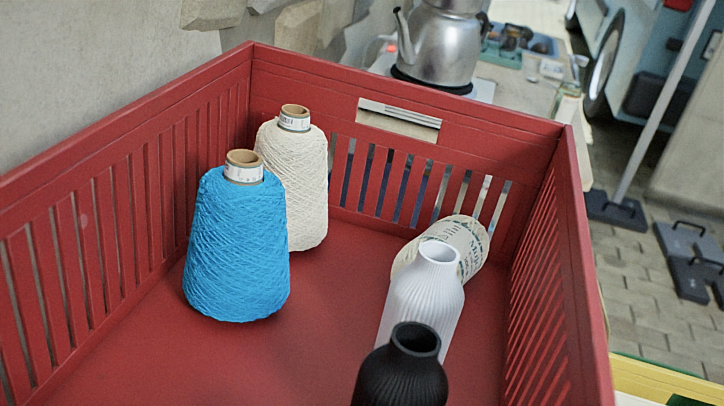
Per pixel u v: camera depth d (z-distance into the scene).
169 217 0.611
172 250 0.640
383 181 1.118
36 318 0.439
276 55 0.697
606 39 3.562
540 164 0.698
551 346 0.441
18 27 0.458
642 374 0.795
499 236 0.763
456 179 0.732
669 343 1.841
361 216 0.792
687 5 2.450
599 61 3.630
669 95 2.235
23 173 0.382
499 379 0.608
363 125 0.721
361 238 0.778
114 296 0.546
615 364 0.796
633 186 2.838
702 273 2.189
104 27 0.560
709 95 2.223
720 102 2.227
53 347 0.477
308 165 0.646
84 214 0.463
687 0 2.440
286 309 0.633
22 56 0.471
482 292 0.730
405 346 0.448
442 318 0.507
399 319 0.519
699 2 2.440
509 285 0.727
